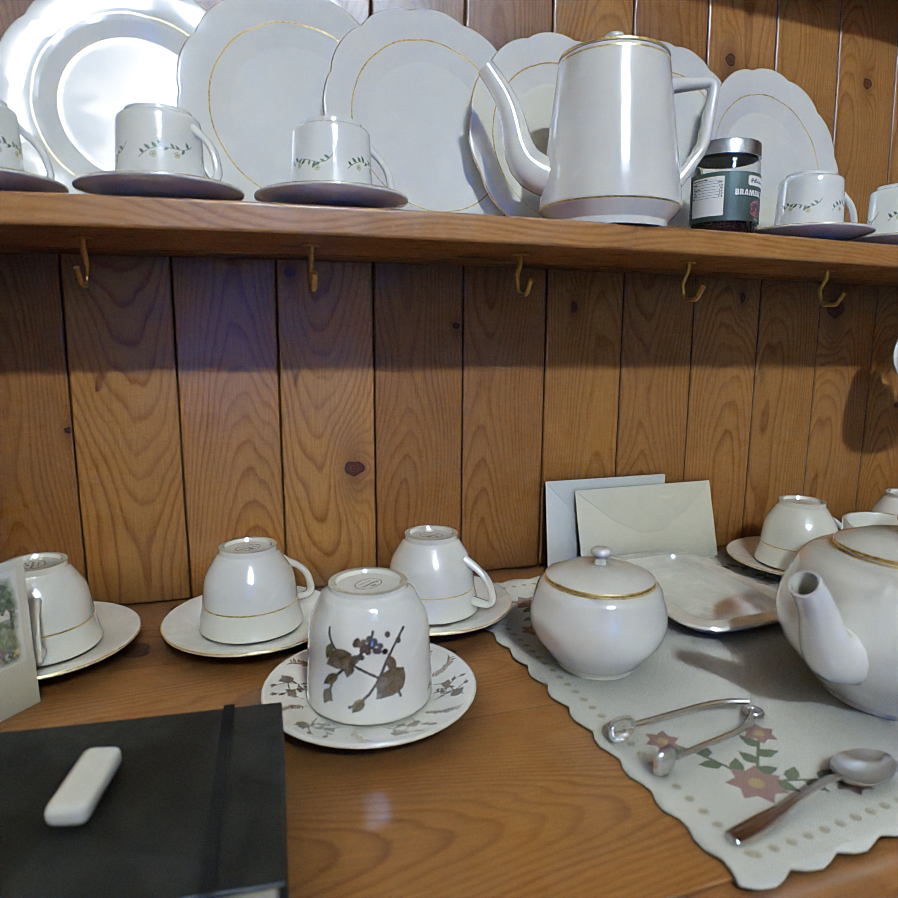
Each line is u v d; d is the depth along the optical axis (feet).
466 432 2.226
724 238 1.800
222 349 1.964
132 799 0.978
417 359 2.138
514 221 1.625
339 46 1.807
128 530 1.971
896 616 1.278
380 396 2.123
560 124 1.741
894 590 1.294
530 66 2.030
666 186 1.687
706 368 2.453
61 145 1.677
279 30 1.814
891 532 1.453
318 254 1.848
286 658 1.684
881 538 1.423
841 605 1.354
